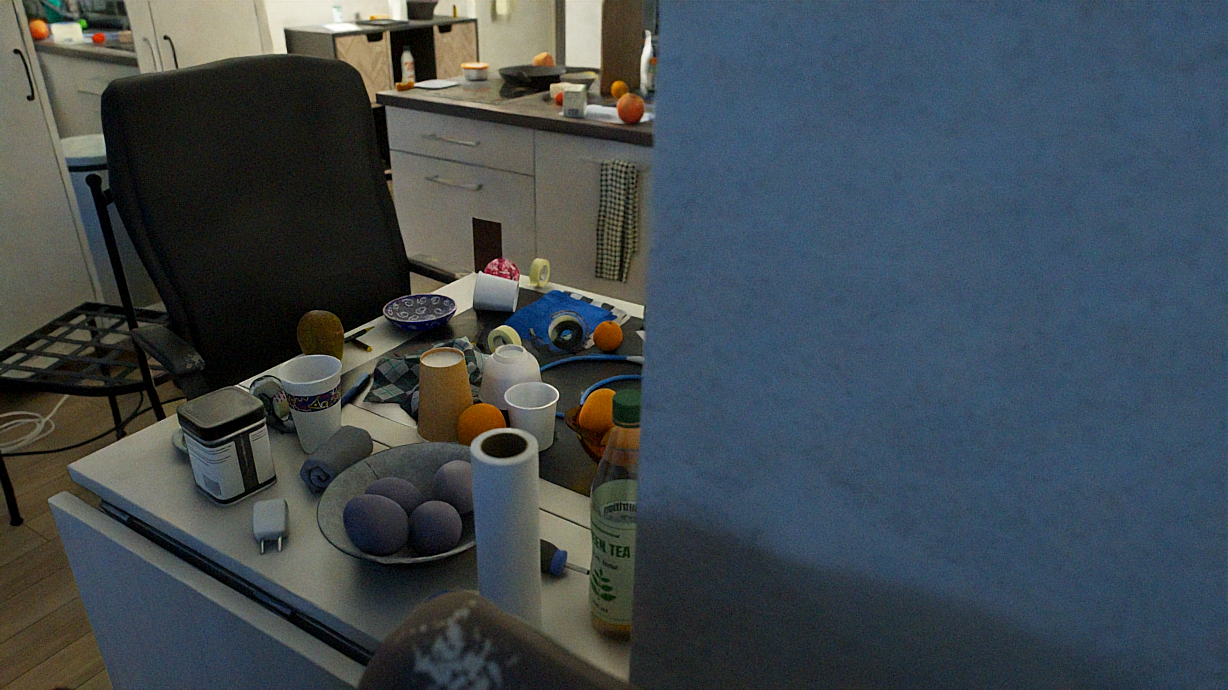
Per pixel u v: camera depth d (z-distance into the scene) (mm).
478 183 2626
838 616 537
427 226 2817
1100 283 384
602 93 2729
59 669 1697
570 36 3226
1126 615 437
